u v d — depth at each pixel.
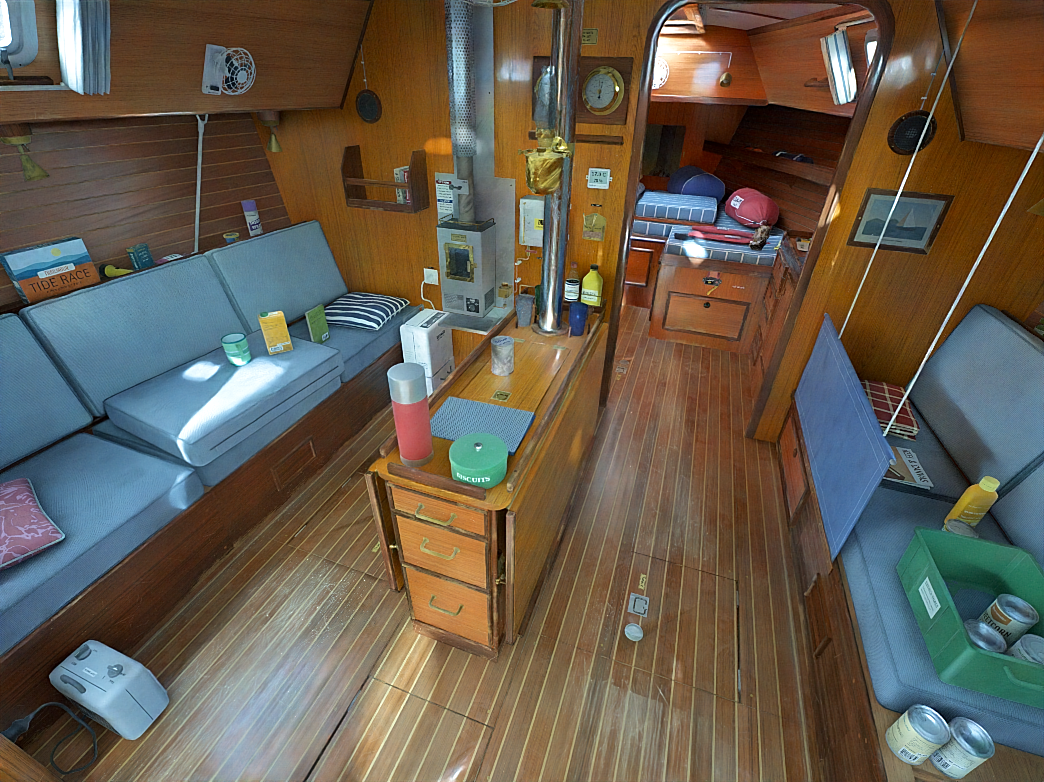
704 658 1.519
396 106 2.230
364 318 2.441
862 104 1.666
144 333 1.905
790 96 2.746
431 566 1.316
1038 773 0.993
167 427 1.571
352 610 1.632
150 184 2.151
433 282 2.654
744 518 2.023
